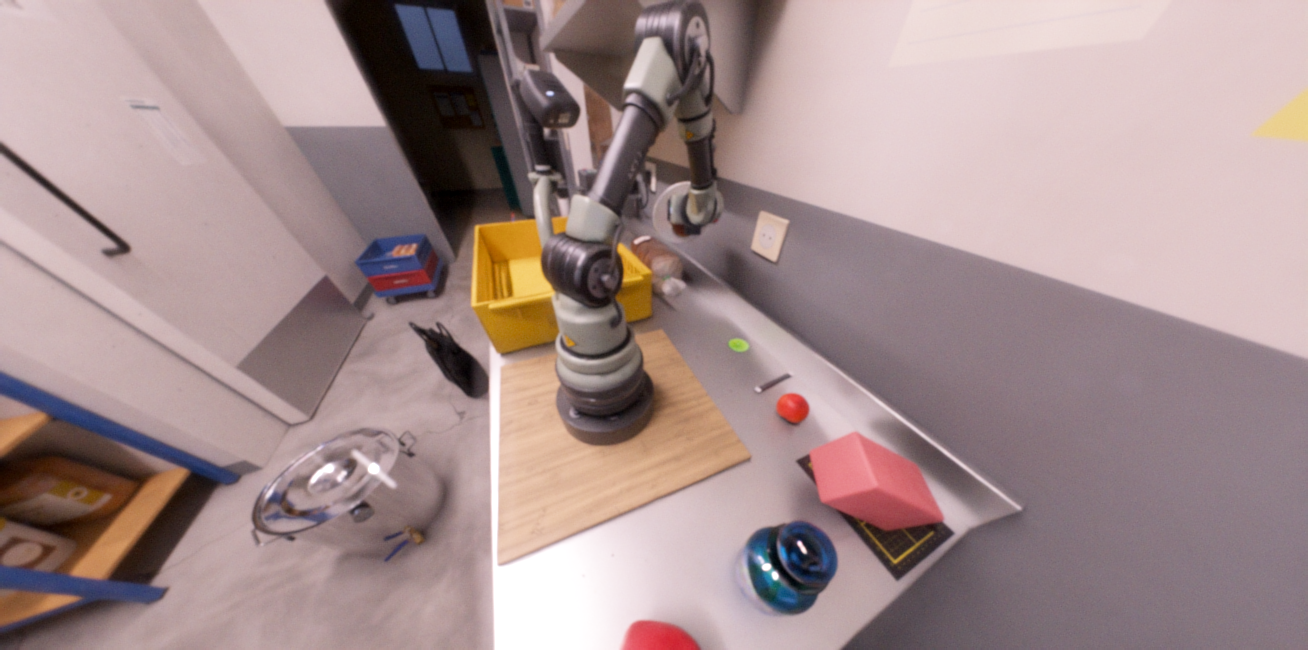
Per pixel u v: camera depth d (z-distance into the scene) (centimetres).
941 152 32.6
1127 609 29.1
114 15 117.9
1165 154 21.2
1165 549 26.0
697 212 45.9
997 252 30.8
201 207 124.4
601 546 36.0
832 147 43.2
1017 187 28.3
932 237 35.5
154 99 117.2
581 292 30.0
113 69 105.8
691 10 25.5
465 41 433.4
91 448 95.6
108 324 93.4
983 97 28.6
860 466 33.0
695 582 33.5
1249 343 20.3
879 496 31.7
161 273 104.2
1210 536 23.8
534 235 99.0
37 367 78.7
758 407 54.2
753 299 69.9
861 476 32.4
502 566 34.1
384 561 103.1
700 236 83.4
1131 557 28.0
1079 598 32.2
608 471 42.5
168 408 102.2
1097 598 30.9
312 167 219.9
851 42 37.3
